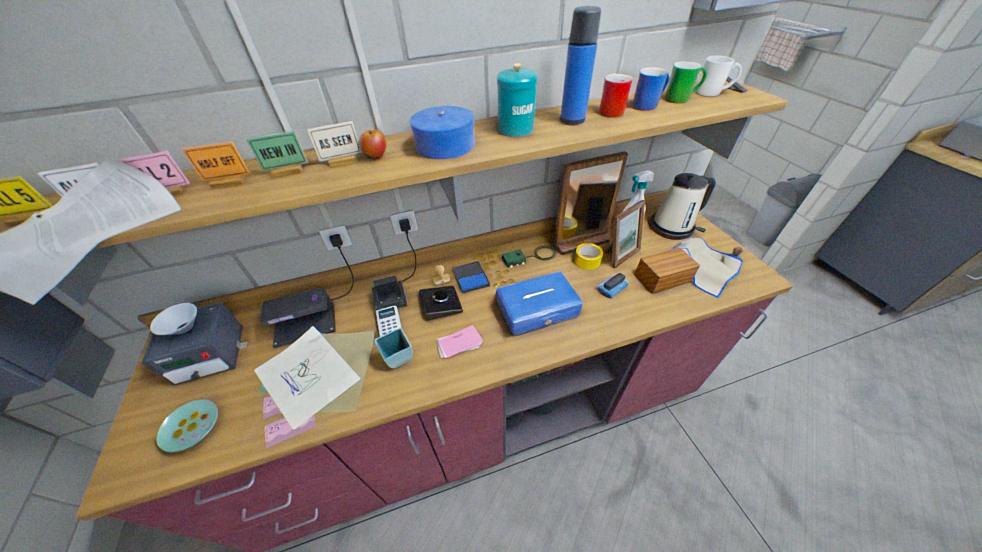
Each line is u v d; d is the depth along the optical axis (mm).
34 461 1350
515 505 1619
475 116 1091
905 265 2083
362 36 869
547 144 960
